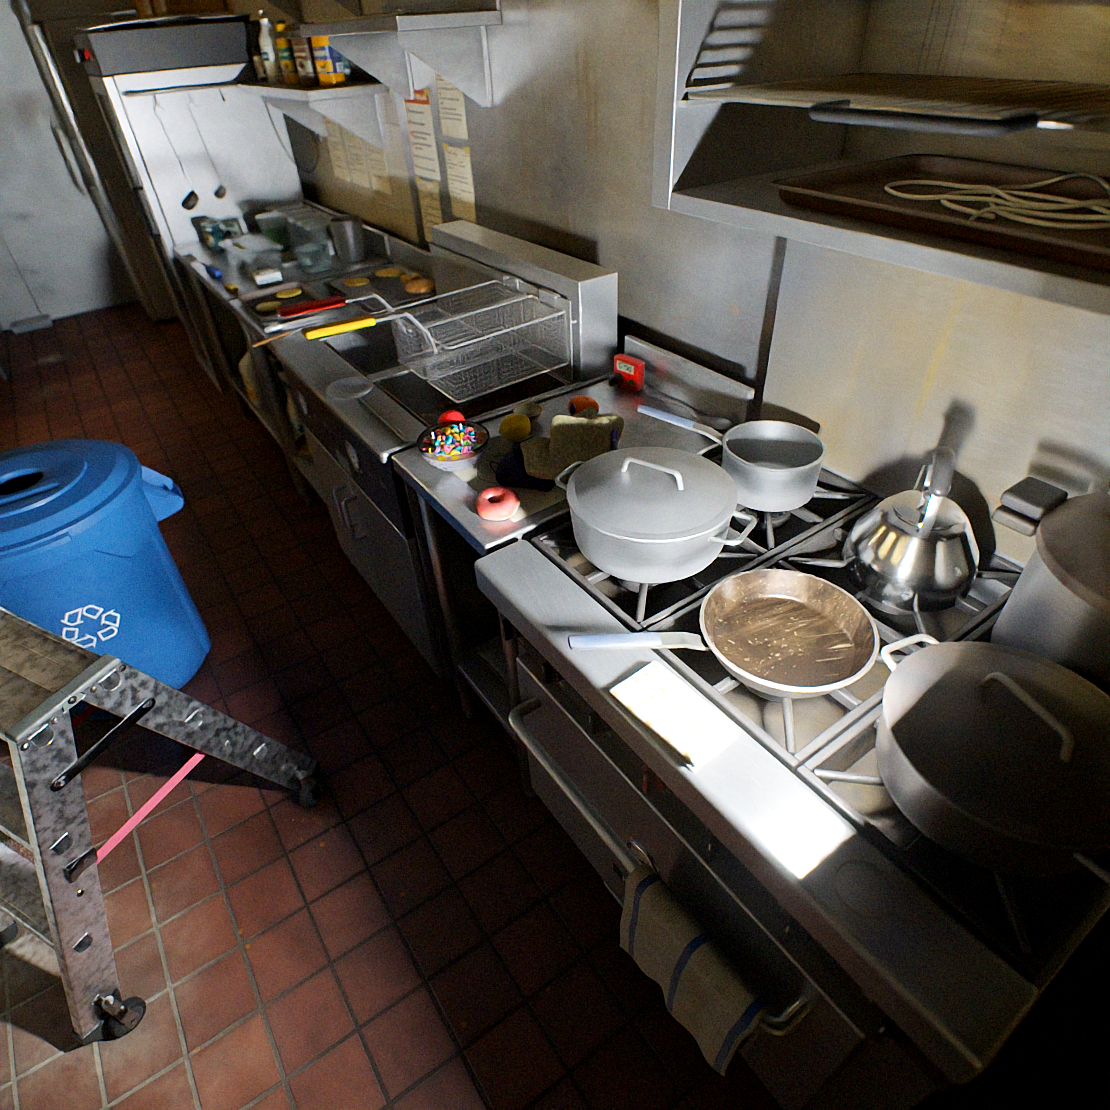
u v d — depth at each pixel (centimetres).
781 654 96.6
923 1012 62.2
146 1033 141.7
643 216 162.6
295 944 154.9
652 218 160.5
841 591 100.3
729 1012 86.6
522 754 168.5
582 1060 135.1
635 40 143.3
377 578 214.4
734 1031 87.8
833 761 86.3
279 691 215.2
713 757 84.4
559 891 161.9
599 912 157.7
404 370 182.8
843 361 121.9
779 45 94.5
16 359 456.7
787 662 95.3
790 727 87.4
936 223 72.4
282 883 166.3
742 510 131.8
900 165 98.8
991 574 108.4
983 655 79.2
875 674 106.6
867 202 77.3
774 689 88.7
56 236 494.6
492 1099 130.6
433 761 192.2
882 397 118.3
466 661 188.0
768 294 142.0
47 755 114.9
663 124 92.8
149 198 298.4
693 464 113.3
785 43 94.8
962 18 91.0
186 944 155.8
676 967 94.4
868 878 71.7
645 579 106.1
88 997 134.6
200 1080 134.8
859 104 71.4
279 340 208.3
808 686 91.8
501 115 192.3
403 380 183.0
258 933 157.3
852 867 72.7
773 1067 102.1
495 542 121.7
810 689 86.3
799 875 72.4
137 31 267.5
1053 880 80.4
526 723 136.4
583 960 149.7
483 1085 132.5
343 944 154.5
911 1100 82.5
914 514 99.5
